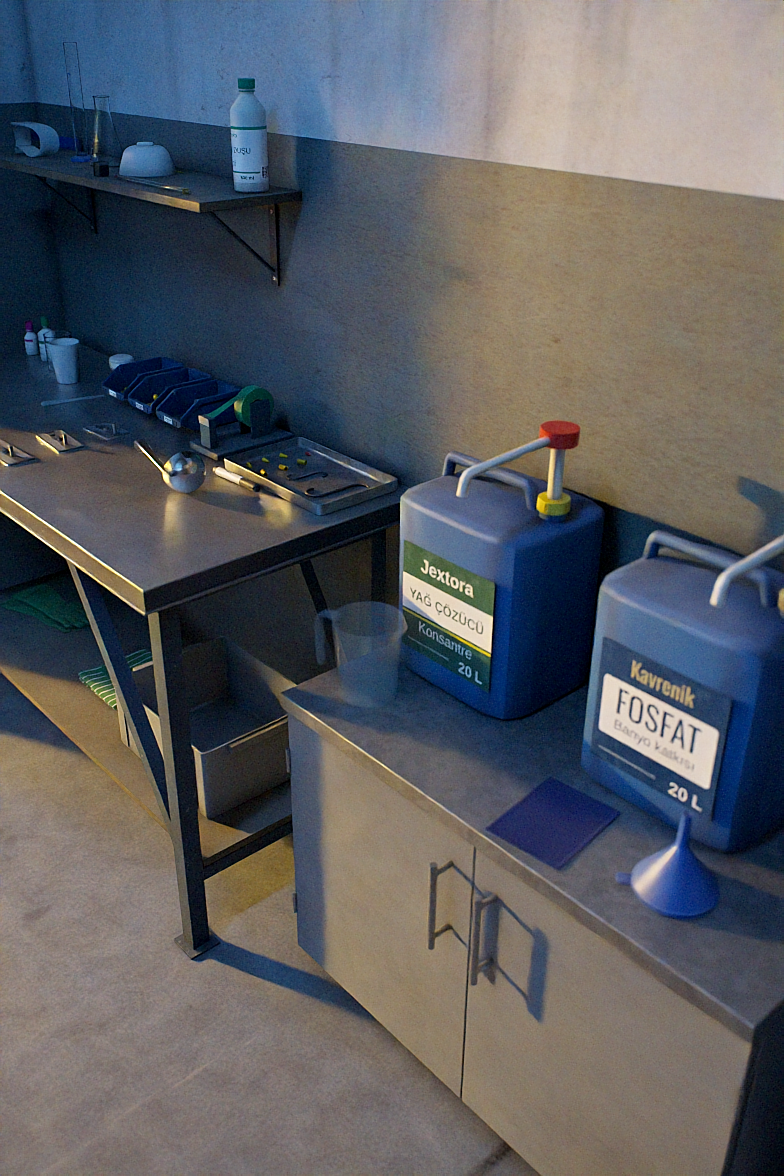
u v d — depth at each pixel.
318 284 2.196
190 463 2.066
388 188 1.959
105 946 2.244
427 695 1.854
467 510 1.719
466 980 1.710
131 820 2.594
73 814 2.613
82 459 2.275
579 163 1.633
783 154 1.393
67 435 2.391
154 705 2.530
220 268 2.445
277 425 2.463
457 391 1.984
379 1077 1.971
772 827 1.540
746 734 1.409
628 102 1.539
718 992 1.294
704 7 1.413
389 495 2.114
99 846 2.513
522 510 1.720
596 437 1.769
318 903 2.018
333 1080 1.965
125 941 2.256
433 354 2.002
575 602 1.768
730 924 1.391
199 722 2.566
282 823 2.275
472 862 1.598
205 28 2.221
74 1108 1.912
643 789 1.565
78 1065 1.990
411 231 1.948
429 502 1.757
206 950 2.232
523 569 1.655
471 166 1.795
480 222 1.817
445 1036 1.812
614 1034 1.468
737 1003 1.279
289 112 2.102
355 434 2.254
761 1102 1.380
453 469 1.845
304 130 2.085
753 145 1.420
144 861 2.469
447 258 1.901
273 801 2.318
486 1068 1.744
